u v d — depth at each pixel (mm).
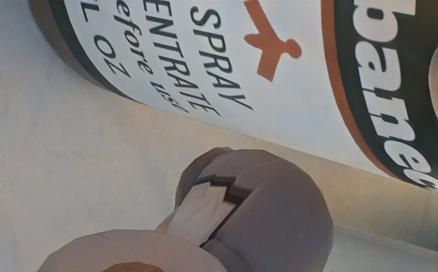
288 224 103
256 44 154
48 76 209
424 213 315
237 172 108
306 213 106
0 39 200
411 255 315
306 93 152
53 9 191
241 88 164
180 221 104
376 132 147
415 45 132
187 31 165
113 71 191
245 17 154
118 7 176
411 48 133
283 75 154
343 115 150
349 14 139
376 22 136
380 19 135
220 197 105
